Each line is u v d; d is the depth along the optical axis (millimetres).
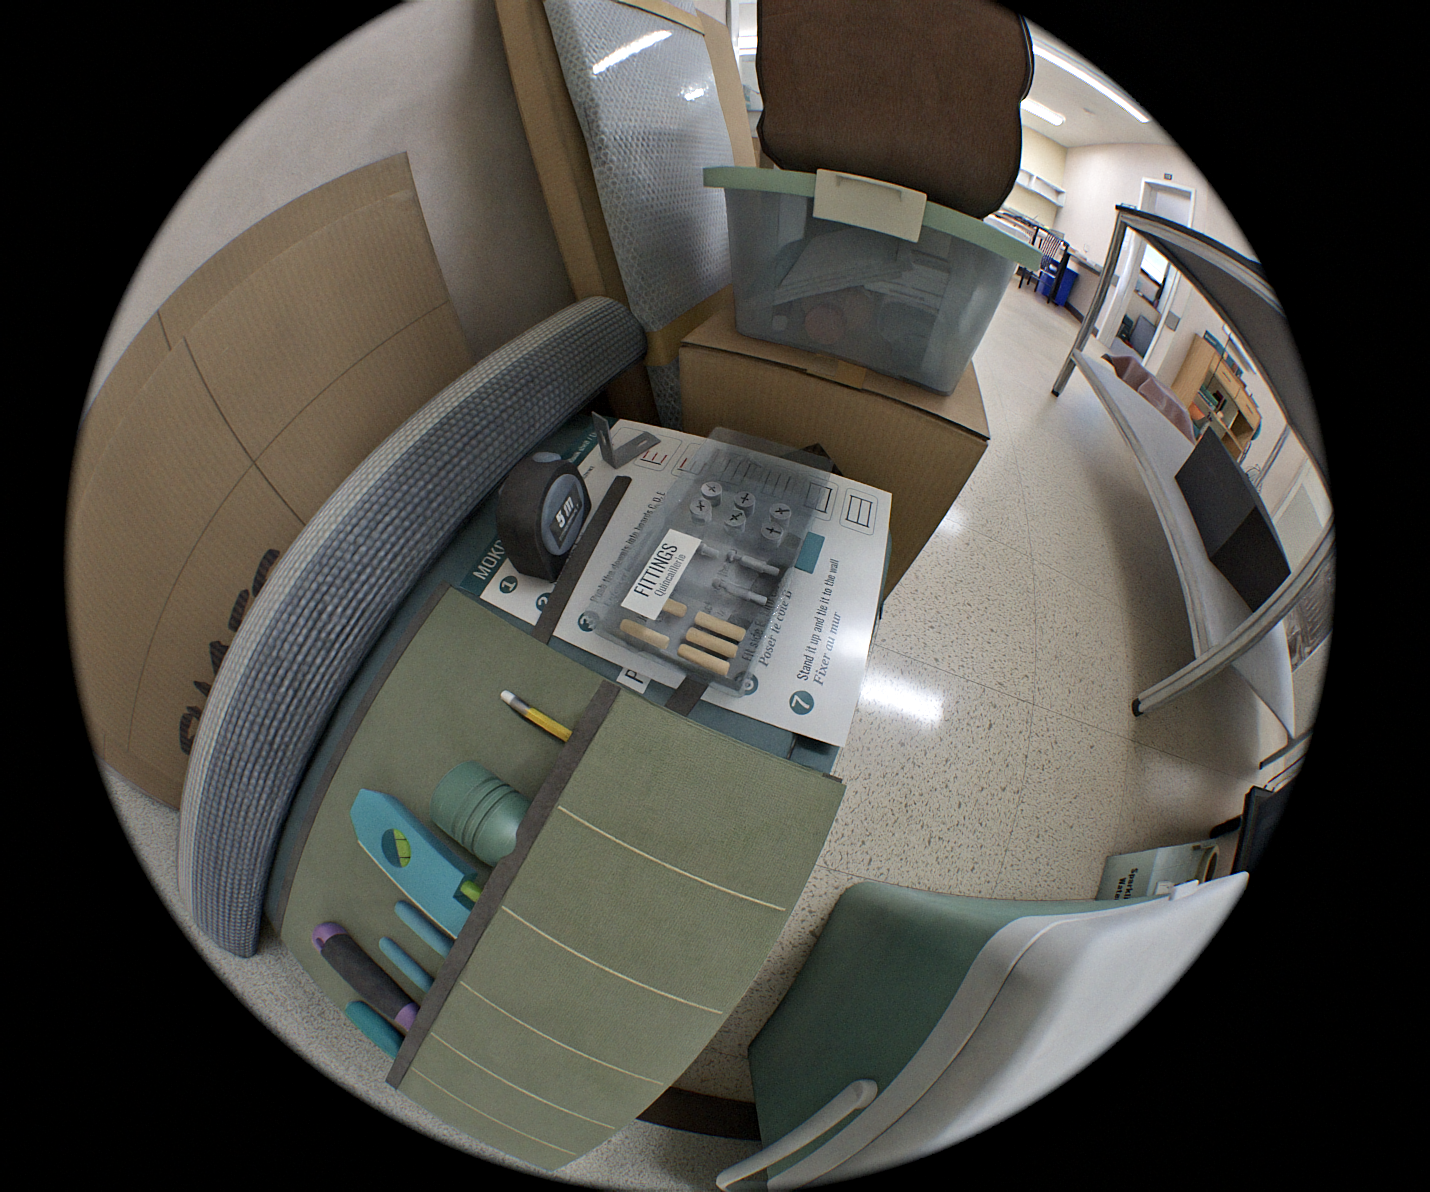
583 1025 82
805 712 212
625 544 278
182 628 115
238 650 131
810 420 338
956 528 635
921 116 107
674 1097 137
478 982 88
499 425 276
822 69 100
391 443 230
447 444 246
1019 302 1941
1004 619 530
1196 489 366
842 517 292
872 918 241
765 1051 177
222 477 145
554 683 219
